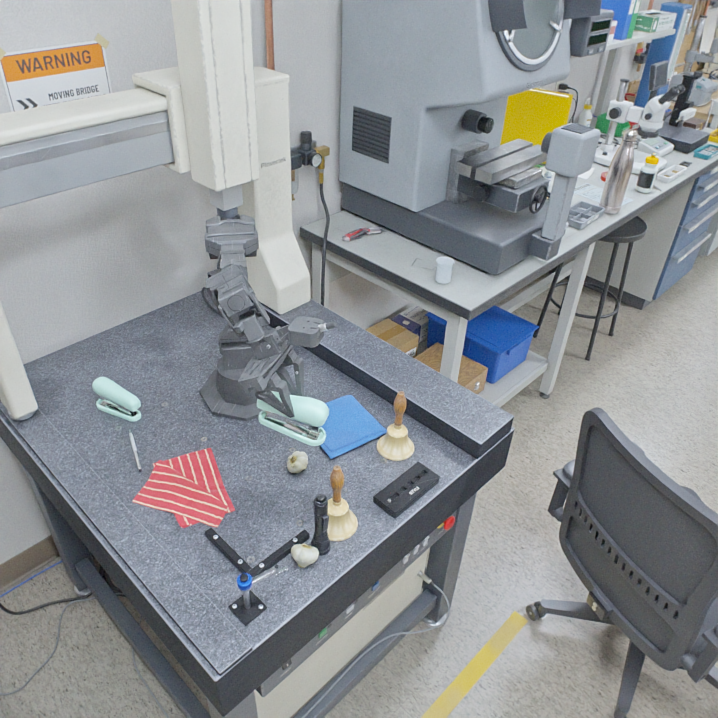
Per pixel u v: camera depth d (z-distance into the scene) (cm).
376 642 171.4
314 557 112.8
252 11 171.6
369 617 162.0
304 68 192.9
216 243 117.5
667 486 122.3
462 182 199.7
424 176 196.3
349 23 187.3
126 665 180.9
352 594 120.9
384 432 142.2
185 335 171.2
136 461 133.1
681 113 295.4
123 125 124.4
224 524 121.5
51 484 129.7
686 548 126.0
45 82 142.3
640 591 143.6
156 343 167.9
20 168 114.1
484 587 205.2
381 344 162.1
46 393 150.4
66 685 175.6
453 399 145.6
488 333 256.8
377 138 198.2
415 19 170.8
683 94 302.0
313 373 159.7
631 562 143.4
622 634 193.2
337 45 198.0
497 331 258.1
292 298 171.8
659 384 293.5
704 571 124.6
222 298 96.1
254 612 106.4
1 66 134.5
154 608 107.2
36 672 177.8
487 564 212.3
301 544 114.9
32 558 202.2
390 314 290.2
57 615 192.4
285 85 146.9
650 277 332.9
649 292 336.8
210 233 121.3
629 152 221.4
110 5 144.9
